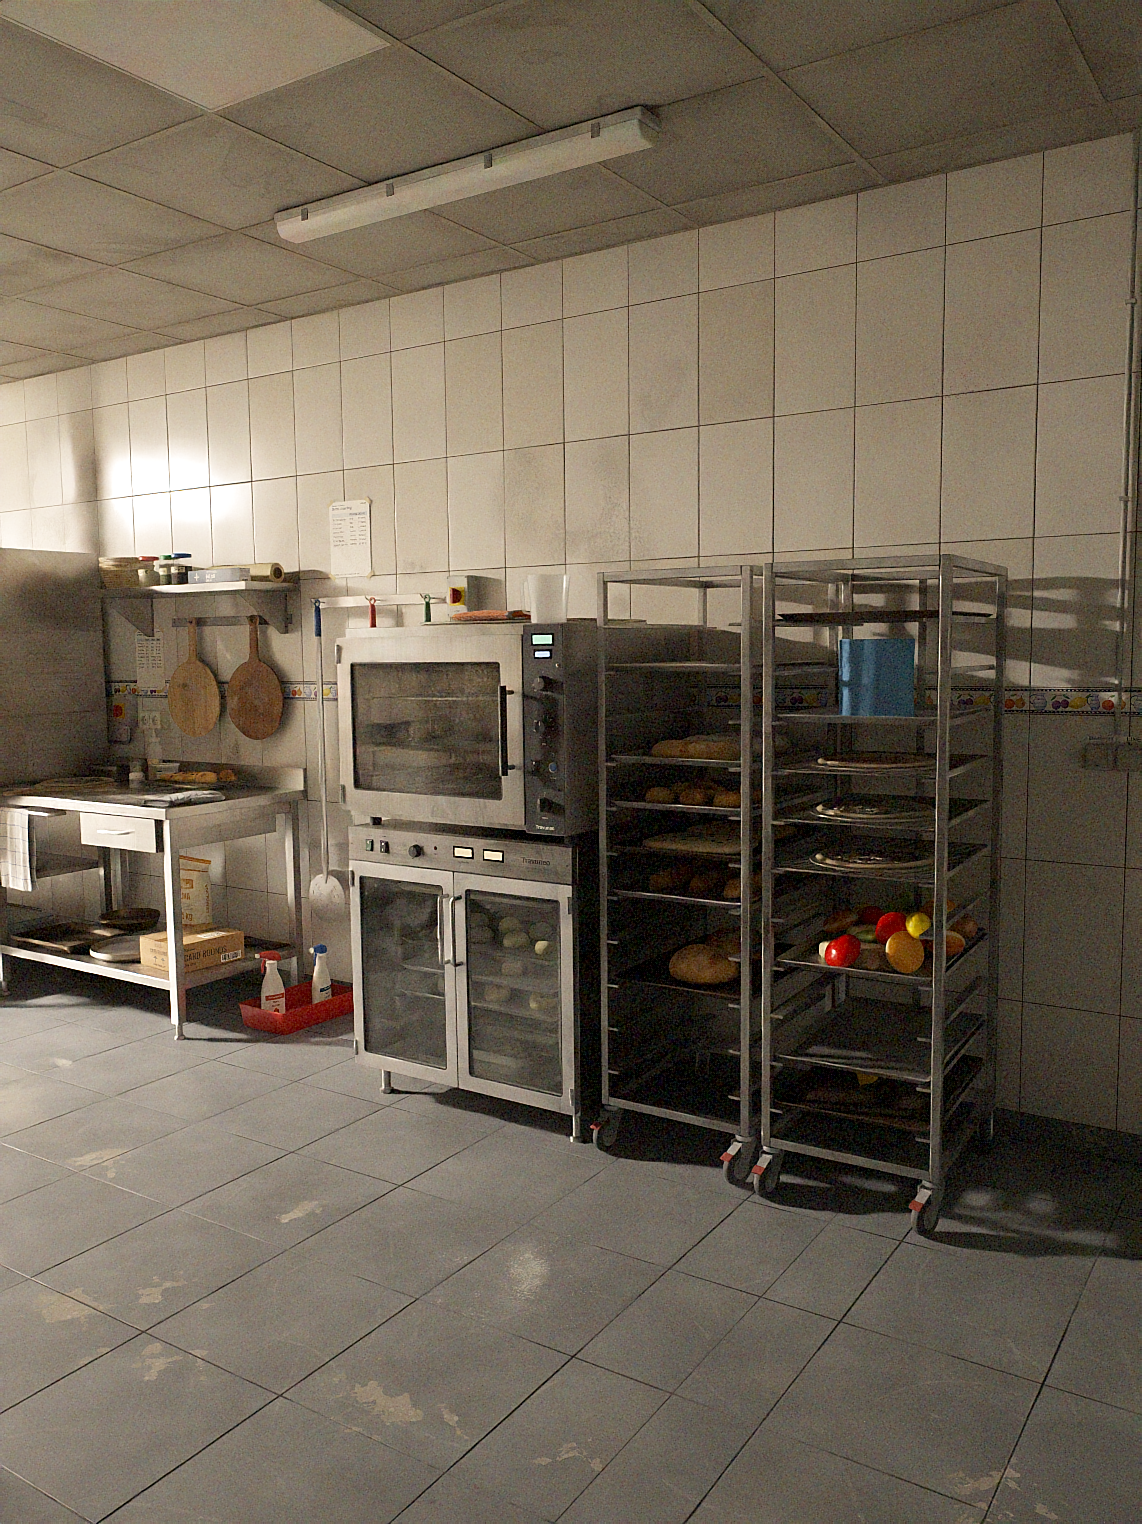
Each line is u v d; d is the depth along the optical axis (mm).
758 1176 3108
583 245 3928
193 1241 2951
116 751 5607
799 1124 3621
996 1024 3400
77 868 5510
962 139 3128
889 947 2985
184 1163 3401
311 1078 4061
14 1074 4137
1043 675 3330
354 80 2766
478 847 3521
